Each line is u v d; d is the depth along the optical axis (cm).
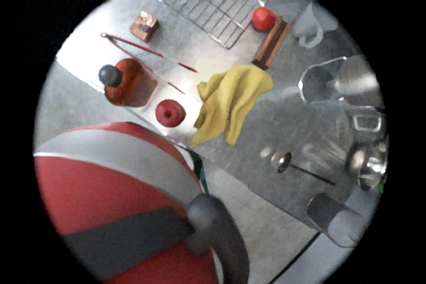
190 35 39.8
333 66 46.5
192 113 44.0
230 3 39.1
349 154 54.2
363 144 48.2
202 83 41.8
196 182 6.0
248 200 155.5
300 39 43.5
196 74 42.0
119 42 37.7
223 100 39.9
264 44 39.0
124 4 35.6
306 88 46.4
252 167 49.7
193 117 44.2
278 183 52.2
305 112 48.3
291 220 168.7
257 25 37.8
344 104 48.5
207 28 39.9
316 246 164.0
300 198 54.8
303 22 42.5
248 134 47.3
